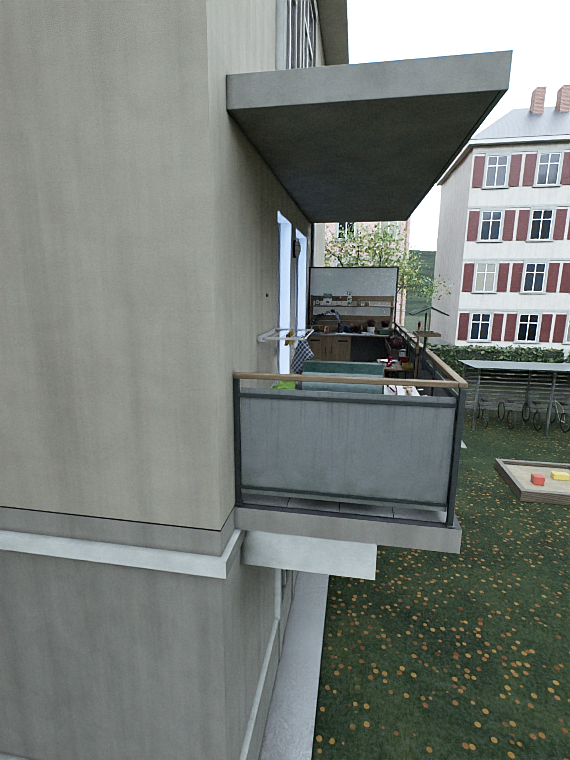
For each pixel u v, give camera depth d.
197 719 3.319
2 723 3.743
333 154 3.568
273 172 4.143
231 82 2.633
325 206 5.902
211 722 3.299
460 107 2.621
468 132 3.045
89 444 2.973
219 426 2.804
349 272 7.498
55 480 3.091
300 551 3.409
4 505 3.226
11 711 3.689
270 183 4.062
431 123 2.880
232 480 3.175
